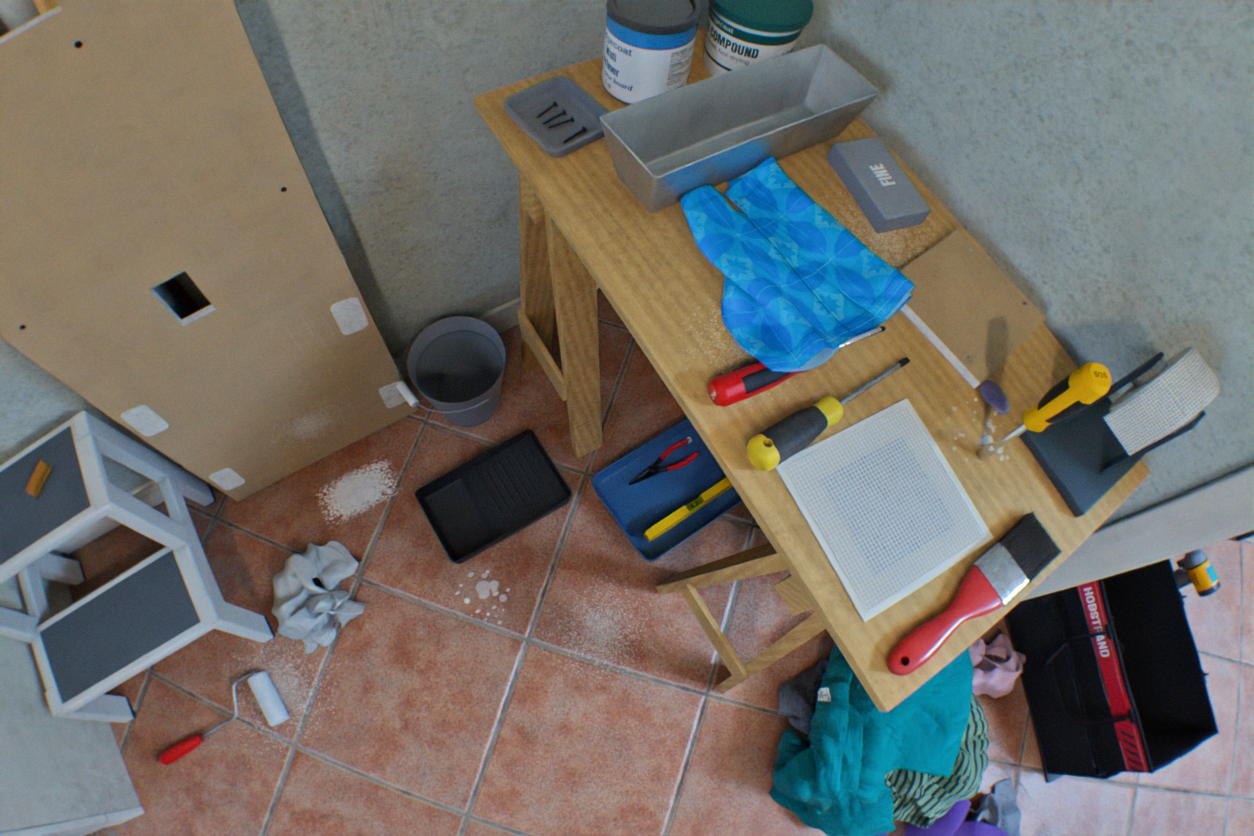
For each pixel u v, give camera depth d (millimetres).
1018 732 1219
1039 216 664
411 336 1322
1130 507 712
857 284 685
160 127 554
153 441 953
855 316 672
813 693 1169
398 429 1374
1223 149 438
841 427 625
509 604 1256
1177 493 638
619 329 1510
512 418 1405
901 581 566
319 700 1147
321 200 892
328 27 666
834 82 749
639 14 671
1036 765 1192
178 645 954
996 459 626
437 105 863
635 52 695
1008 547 574
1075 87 543
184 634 959
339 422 1248
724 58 768
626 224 697
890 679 535
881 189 714
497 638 1228
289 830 1042
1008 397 656
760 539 1347
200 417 981
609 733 1177
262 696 1099
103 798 921
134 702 1093
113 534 1219
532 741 1159
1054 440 623
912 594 566
